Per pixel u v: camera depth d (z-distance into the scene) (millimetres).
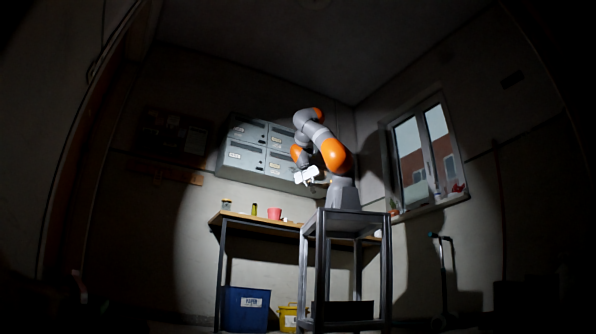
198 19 2199
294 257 2426
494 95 1657
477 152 1786
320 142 1742
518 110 1454
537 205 1266
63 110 825
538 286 407
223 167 2154
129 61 2091
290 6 2081
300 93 3044
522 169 1409
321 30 2320
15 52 358
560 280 819
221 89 2595
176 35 2363
